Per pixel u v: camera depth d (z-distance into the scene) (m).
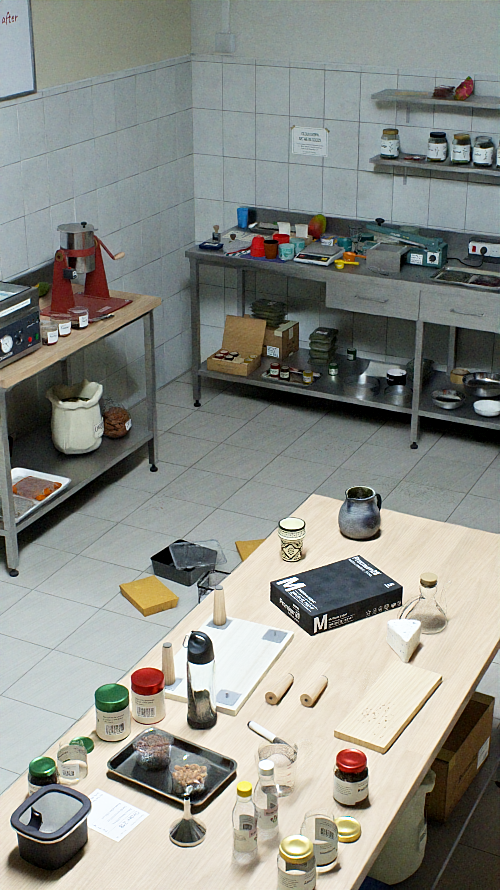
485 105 6.169
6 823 2.740
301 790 2.837
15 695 4.629
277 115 6.918
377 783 2.859
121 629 5.032
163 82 6.807
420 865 3.518
